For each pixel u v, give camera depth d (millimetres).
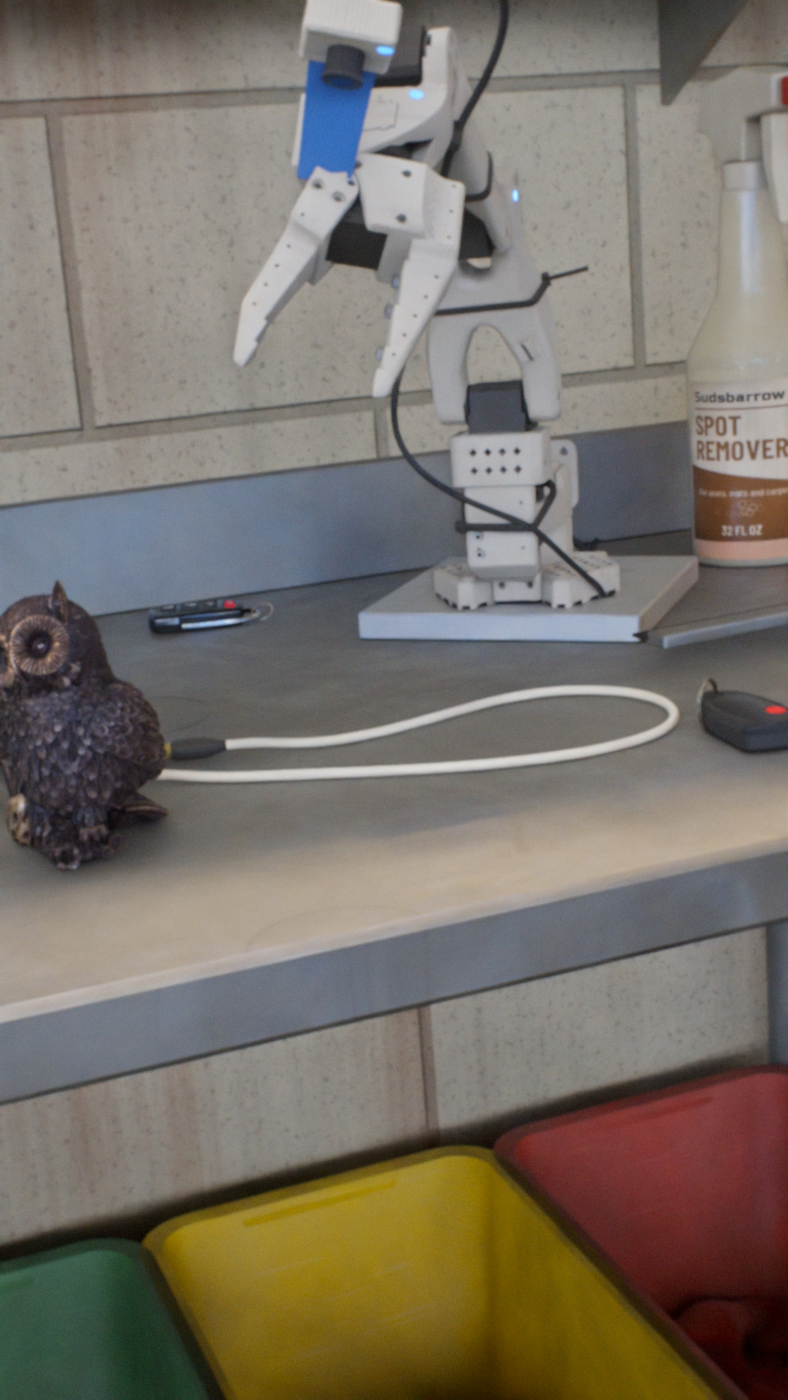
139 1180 1315
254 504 1213
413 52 787
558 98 1252
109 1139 1299
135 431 1195
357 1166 1379
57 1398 1226
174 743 843
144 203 1165
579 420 1311
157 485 1193
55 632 692
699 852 688
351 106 741
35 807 725
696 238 1314
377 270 782
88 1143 1294
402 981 645
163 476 1208
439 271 756
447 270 756
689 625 977
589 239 1283
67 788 711
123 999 608
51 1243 1300
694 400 1182
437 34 785
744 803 738
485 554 1020
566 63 1249
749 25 1292
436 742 855
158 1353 1152
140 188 1162
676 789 762
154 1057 617
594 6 1247
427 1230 1310
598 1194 1358
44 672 690
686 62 1239
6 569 1162
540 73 1243
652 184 1292
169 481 1211
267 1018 629
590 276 1290
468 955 653
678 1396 1057
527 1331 1253
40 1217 1292
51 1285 1214
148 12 1140
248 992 624
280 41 1174
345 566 1246
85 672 702
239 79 1170
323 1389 1298
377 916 649
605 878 671
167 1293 1165
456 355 986
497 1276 1295
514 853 701
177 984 614
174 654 1071
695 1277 1400
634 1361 1106
